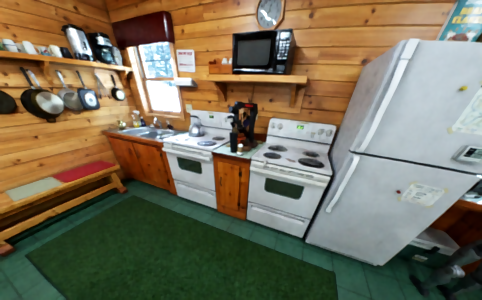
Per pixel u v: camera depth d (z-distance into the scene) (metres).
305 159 1.416
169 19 1.593
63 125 1.786
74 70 1.725
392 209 1.079
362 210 1.176
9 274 1.198
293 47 1.251
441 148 0.800
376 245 1.288
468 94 0.659
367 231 1.253
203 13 1.483
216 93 1.878
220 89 1.673
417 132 0.809
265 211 1.736
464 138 0.740
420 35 1.031
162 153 1.942
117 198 2.189
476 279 1.054
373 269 1.446
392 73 0.731
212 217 1.960
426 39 1.029
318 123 1.537
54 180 1.700
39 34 1.414
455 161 0.802
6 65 1.283
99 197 2.185
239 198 1.762
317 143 1.637
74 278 1.219
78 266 1.307
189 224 1.826
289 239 1.718
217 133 2.054
